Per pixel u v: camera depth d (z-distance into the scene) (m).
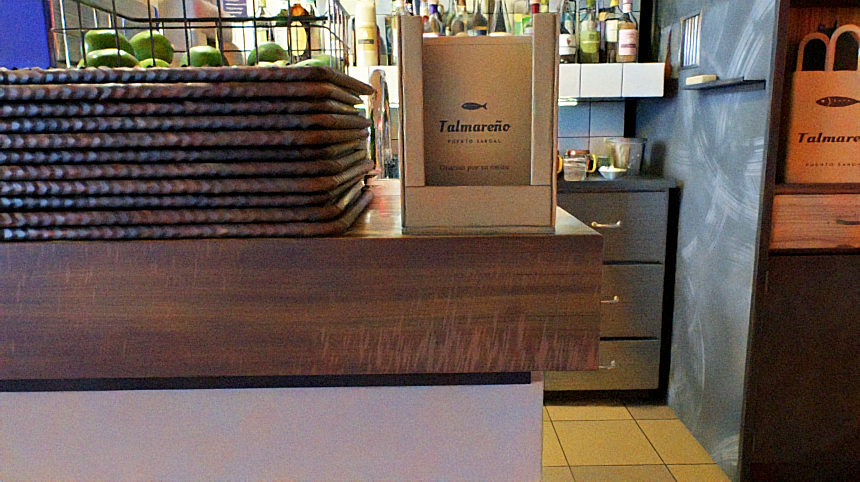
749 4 1.724
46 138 0.369
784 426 1.782
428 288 0.388
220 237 0.389
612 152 2.355
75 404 0.496
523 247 0.384
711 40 1.962
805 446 1.794
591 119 2.671
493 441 0.505
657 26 2.429
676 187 2.263
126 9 0.975
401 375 0.488
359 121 0.480
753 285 1.714
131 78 0.370
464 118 0.411
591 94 2.213
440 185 0.420
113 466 0.506
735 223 1.822
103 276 0.385
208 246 0.382
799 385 1.760
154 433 0.501
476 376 0.488
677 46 2.235
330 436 0.503
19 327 0.391
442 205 0.389
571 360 0.398
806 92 1.639
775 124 1.621
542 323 0.393
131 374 0.397
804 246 1.686
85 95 0.364
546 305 0.391
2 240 0.389
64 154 0.378
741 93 1.776
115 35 0.580
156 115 0.383
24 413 0.497
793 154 1.668
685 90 2.170
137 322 0.391
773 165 1.641
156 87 0.364
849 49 1.895
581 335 0.395
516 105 0.409
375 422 0.501
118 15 0.709
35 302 0.388
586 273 0.387
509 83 0.406
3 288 0.386
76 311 0.389
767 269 1.697
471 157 0.416
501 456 0.508
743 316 1.782
